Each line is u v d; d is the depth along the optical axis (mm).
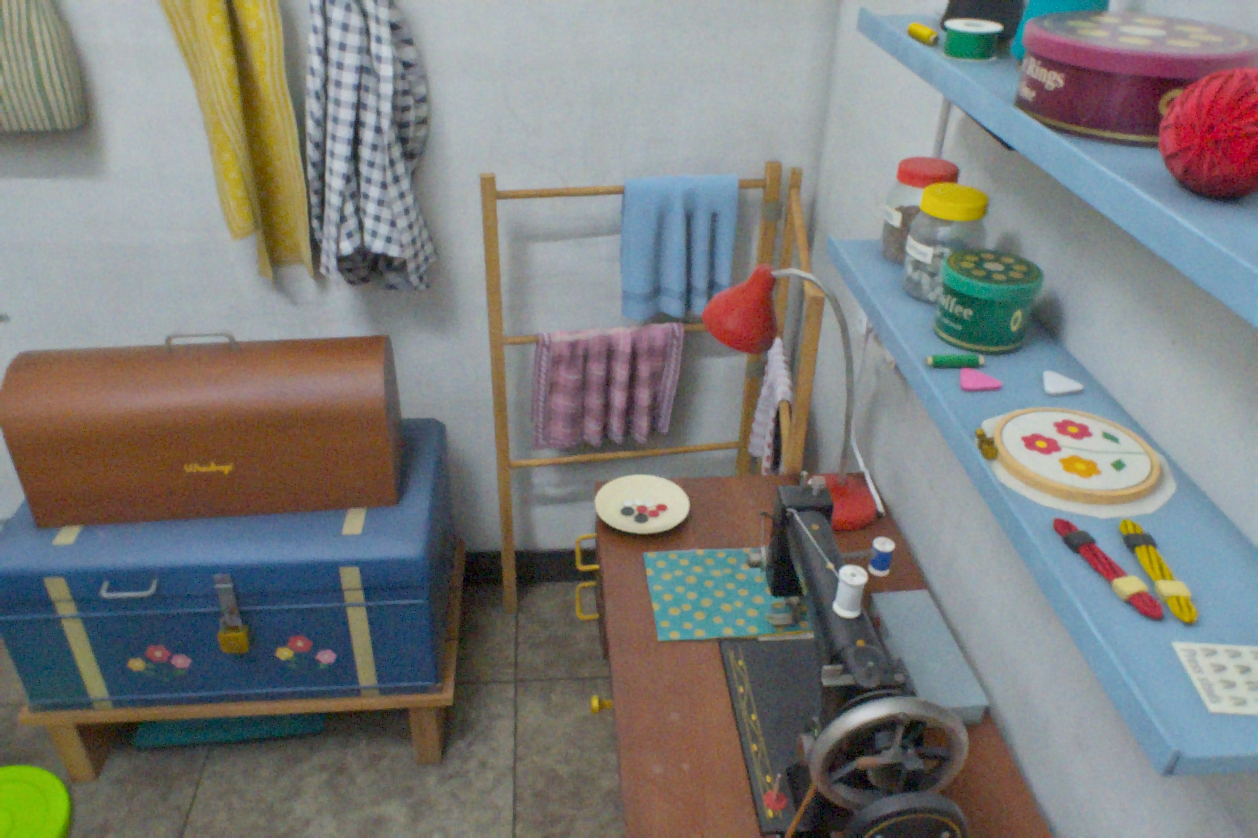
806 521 1111
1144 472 816
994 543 1207
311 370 1672
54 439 1622
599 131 1862
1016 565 1152
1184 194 624
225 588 1680
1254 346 757
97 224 1879
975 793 1047
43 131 1682
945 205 1053
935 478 1385
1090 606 696
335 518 1750
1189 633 676
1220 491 799
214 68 1624
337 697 1854
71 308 1964
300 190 1794
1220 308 794
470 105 1817
